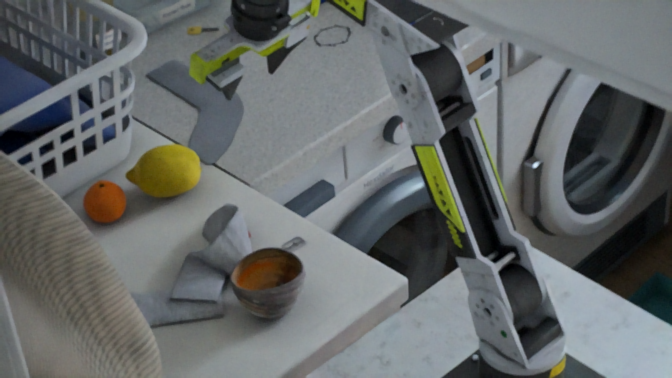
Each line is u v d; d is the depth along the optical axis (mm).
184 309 1762
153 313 1759
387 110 2128
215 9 2344
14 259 1196
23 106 1795
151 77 2188
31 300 1213
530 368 1509
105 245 1880
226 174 1988
